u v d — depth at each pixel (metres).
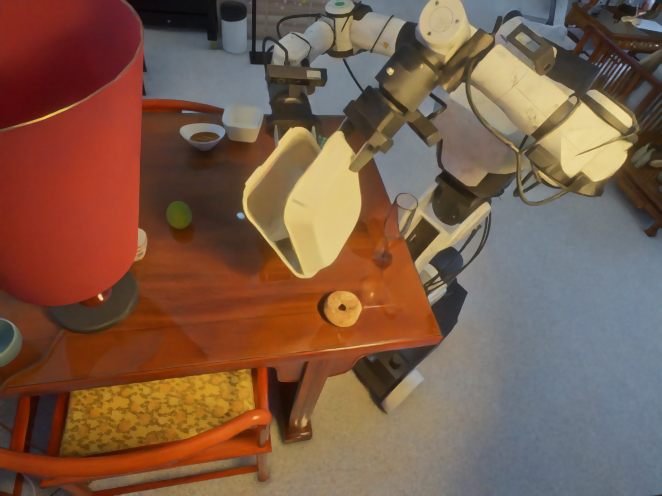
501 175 0.966
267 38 0.891
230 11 2.912
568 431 1.704
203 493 1.379
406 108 0.679
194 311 0.894
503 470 1.570
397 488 1.477
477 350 1.877
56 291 0.623
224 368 0.851
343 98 3.007
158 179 1.119
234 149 1.242
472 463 1.569
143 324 0.859
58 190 0.449
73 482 1.000
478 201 1.177
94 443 1.020
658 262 2.429
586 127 0.558
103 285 0.685
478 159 0.946
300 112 0.876
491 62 0.586
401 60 0.628
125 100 0.459
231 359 0.840
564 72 0.892
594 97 0.565
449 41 0.579
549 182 0.623
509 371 1.835
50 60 0.633
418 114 0.725
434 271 1.689
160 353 0.826
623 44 3.256
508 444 1.634
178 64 2.958
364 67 3.339
